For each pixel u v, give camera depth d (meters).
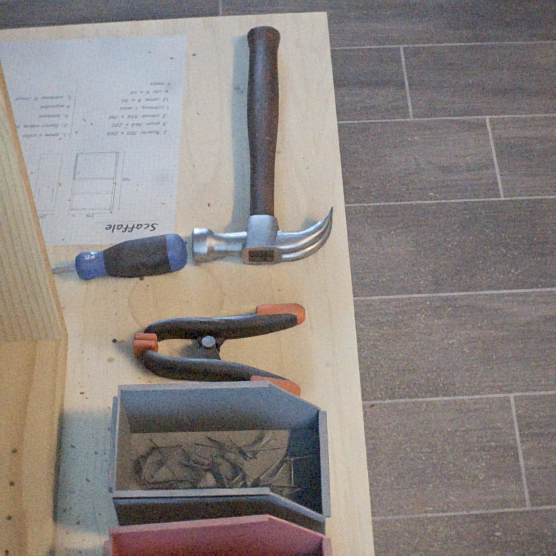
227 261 1.255
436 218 1.963
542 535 1.635
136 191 1.312
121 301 1.229
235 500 1.022
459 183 2.005
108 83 1.410
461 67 2.165
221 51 1.437
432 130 2.076
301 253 1.243
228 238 1.238
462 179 2.010
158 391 1.080
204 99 1.391
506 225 1.951
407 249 1.928
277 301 1.224
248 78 1.383
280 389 1.087
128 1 2.294
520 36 2.209
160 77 1.413
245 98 1.390
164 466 1.115
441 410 1.757
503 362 1.801
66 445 1.134
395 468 1.704
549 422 1.739
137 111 1.382
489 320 1.846
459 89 2.132
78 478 1.113
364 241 1.940
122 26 1.468
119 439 1.059
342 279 1.237
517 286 1.881
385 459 1.713
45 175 1.330
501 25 2.228
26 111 1.388
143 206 1.300
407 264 1.911
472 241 1.934
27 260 1.092
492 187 1.999
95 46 1.448
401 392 1.776
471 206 1.976
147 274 1.236
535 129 2.073
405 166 2.030
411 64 2.172
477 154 2.042
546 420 1.741
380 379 1.790
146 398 1.094
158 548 1.029
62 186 1.319
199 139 1.355
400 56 2.184
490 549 1.626
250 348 1.192
